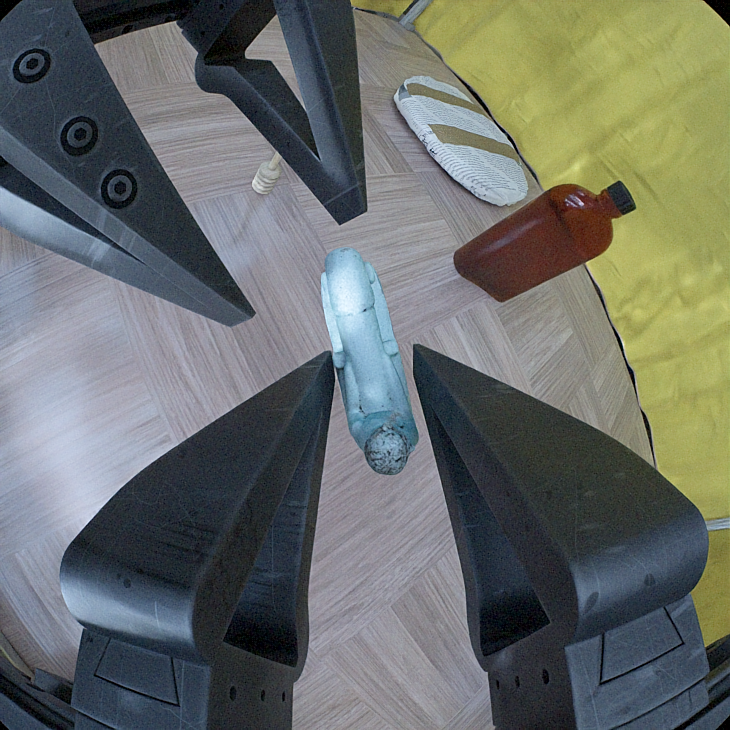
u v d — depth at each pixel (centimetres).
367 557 27.2
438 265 39.9
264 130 8.7
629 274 60.4
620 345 79.6
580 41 42.1
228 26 6.6
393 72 50.2
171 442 22.2
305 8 5.5
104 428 20.0
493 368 40.3
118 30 5.1
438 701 26.1
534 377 44.4
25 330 18.0
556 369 48.0
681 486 63.3
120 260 5.6
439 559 30.5
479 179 44.3
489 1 49.4
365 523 27.9
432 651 27.5
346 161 8.2
